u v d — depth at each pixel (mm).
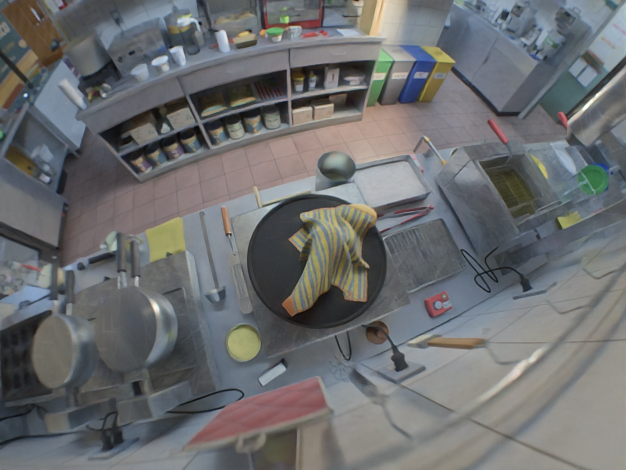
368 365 577
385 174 808
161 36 1007
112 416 563
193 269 673
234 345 639
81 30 877
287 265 562
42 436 510
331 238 463
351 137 2055
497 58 1861
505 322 396
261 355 640
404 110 2221
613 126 259
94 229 1771
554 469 77
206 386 543
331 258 488
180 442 374
